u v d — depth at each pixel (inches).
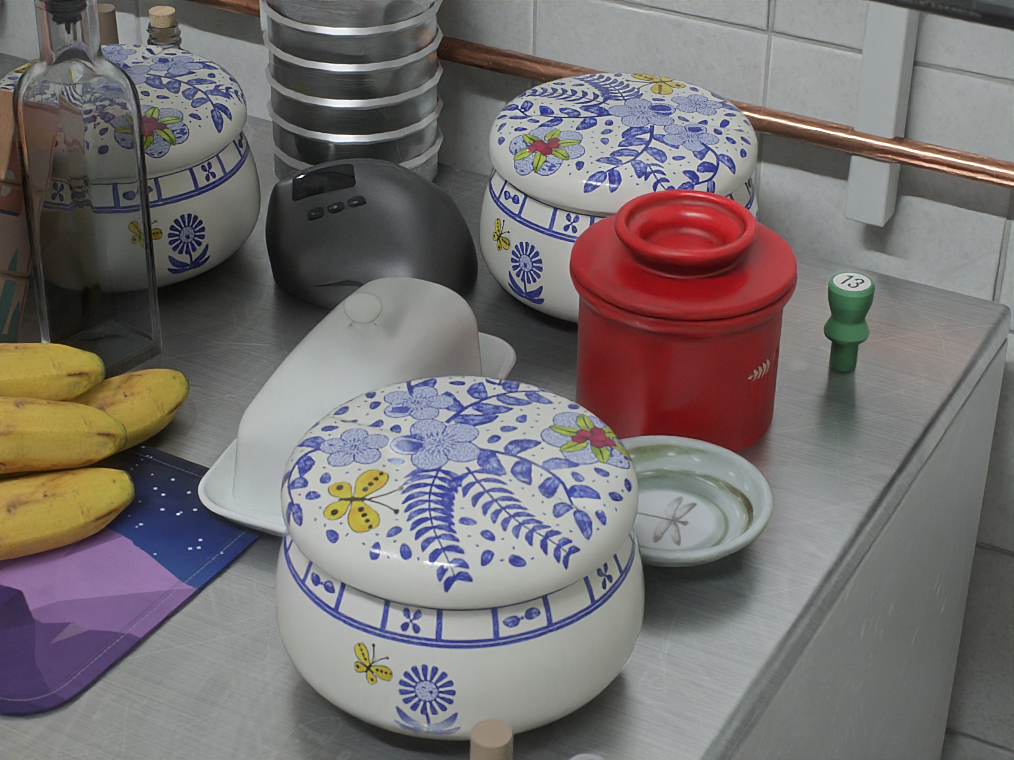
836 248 48.90
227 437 39.98
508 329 43.60
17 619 35.03
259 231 47.19
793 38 46.97
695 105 43.56
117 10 56.20
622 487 32.03
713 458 38.23
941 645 47.57
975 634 52.22
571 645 31.47
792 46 46.99
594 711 33.36
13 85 44.19
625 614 32.40
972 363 42.77
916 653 45.13
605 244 39.40
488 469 31.93
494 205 43.21
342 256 43.99
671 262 37.87
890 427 40.57
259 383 41.66
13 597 35.54
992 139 45.71
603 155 41.55
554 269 42.09
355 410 33.56
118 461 39.08
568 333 43.49
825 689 38.17
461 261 44.32
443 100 52.36
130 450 39.39
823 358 42.75
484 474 31.82
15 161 40.77
